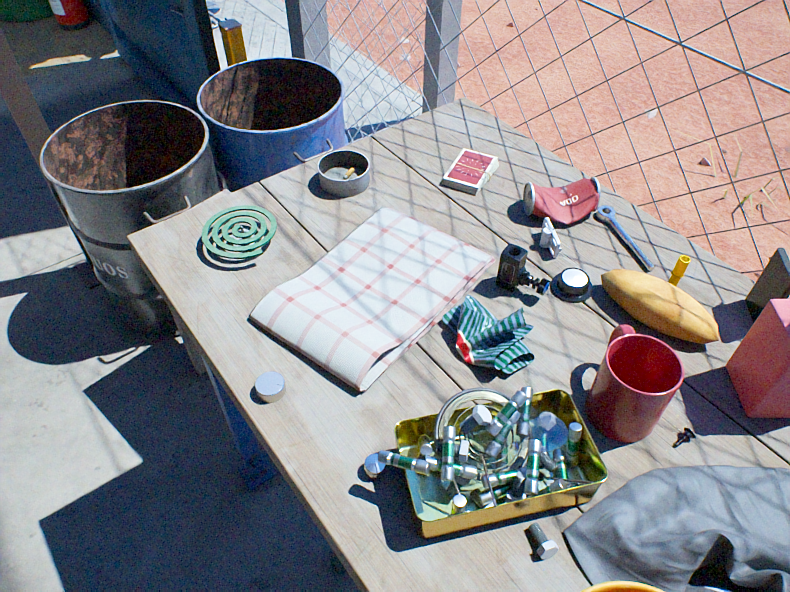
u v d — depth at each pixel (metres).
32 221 2.091
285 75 1.821
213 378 1.149
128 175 1.757
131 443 1.535
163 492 1.450
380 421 0.719
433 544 0.624
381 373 0.755
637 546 0.596
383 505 0.651
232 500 1.437
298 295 0.814
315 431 0.709
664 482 0.650
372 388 0.749
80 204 1.415
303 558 1.350
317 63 1.760
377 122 2.504
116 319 1.803
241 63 1.760
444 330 0.810
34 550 1.359
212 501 1.435
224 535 1.383
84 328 1.780
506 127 1.130
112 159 1.699
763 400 0.694
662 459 0.688
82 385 1.649
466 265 0.873
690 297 0.792
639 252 0.894
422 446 0.636
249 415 0.724
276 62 1.791
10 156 2.339
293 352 0.785
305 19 1.828
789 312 0.662
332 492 0.660
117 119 1.638
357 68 2.800
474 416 0.630
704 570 0.606
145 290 1.611
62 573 1.327
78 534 1.383
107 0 2.574
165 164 1.769
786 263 0.758
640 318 0.806
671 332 0.786
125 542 1.371
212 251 0.874
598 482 0.612
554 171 1.042
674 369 0.668
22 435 1.548
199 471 1.485
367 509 0.648
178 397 1.625
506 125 1.135
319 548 1.364
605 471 0.624
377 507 0.650
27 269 1.939
